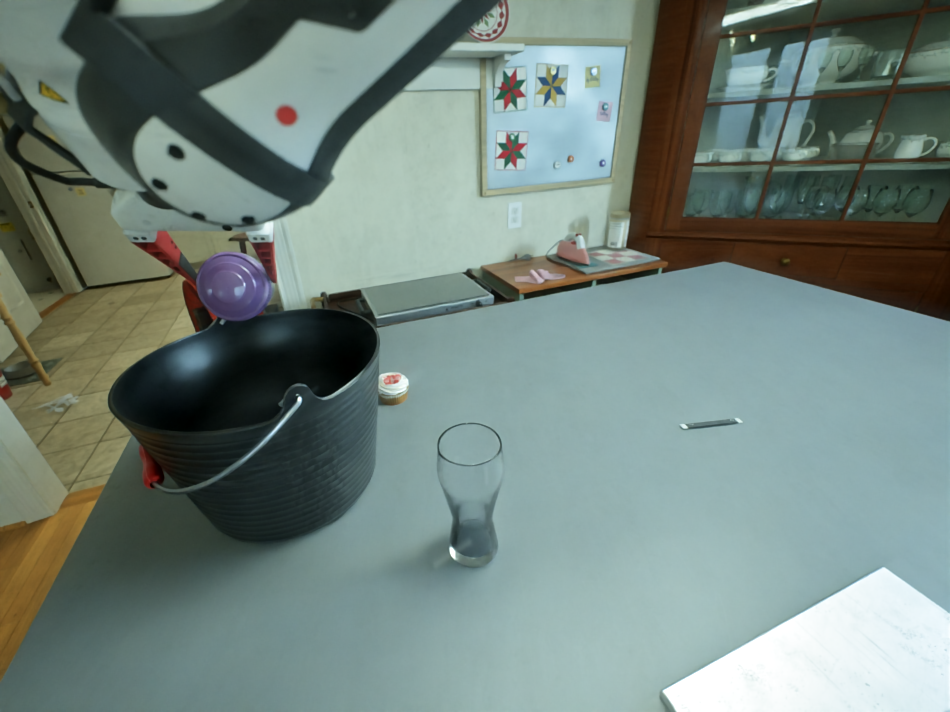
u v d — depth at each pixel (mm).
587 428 725
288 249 1590
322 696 394
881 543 504
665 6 1639
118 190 344
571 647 420
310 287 1697
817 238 1708
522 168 1776
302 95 162
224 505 486
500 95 1615
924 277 1627
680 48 1622
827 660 390
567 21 1601
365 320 627
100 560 539
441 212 1754
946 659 386
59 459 2043
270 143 173
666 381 844
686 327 1060
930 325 1002
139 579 512
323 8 140
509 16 1460
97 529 583
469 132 1652
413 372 928
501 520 562
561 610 453
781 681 377
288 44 147
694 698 369
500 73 1558
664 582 475
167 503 620
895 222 1593
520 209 1871
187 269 443
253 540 535
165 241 400
